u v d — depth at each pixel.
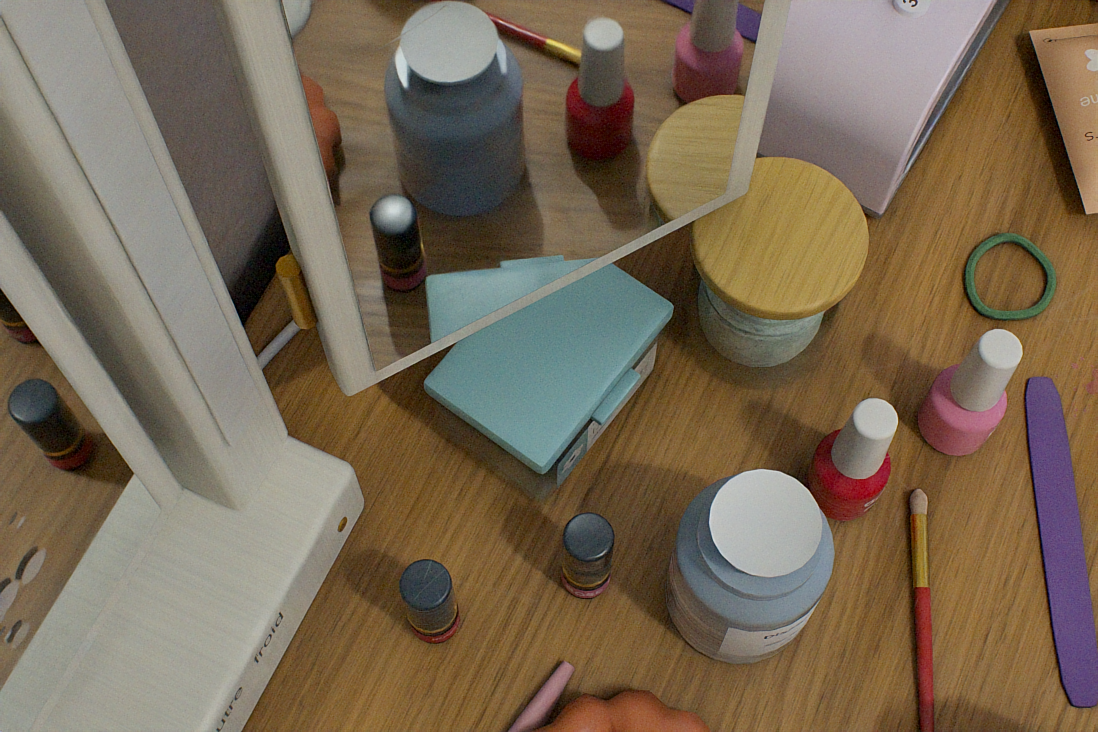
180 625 0.607
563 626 0.659
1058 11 0.789
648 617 0.660
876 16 0.680
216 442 0.562
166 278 0.462
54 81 0.363
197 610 0.610
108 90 0.387
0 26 0.338
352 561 0.670
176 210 0.450
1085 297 0.723
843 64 0.677
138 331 0.468
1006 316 0.714
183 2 0.586
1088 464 0.689
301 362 0.708
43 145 0.374
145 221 0.434
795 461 0.689
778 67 0.688
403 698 0.646
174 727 0.591
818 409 0.699
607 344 0.648
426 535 0.675
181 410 0.525
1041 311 0.717
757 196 0.646
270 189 0.737
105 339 0.488
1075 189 0.746
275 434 0.620
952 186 0.747
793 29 0.683
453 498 0.682
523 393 0.639
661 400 0.701
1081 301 0.722
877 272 0.728
